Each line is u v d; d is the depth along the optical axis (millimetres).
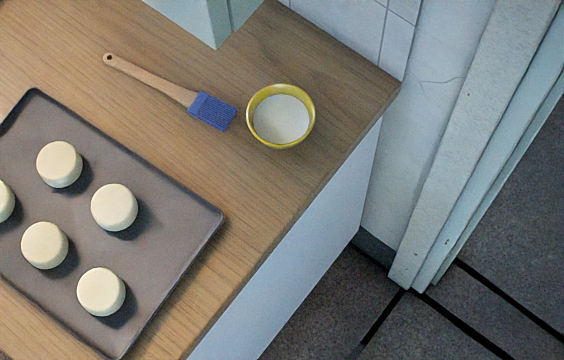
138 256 1073
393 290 1985
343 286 1990
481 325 1955
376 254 1954
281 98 1108
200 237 1078
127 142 1121
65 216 1091
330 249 1692
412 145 1319
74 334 1037
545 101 1014
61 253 1056
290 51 1152
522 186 2046
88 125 1122
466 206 1361
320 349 1950
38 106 1136
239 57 1152
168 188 1097
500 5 827
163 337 1048
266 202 1092
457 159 1200
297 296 1713
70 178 1087
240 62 1149
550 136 2081
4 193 1073
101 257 1074
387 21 1022
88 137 1121
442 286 1984
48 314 1045
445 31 971
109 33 1169
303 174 1102
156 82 1134
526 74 927
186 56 1155
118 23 1173
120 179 1103
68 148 1088
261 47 1155
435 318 1963
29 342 1050
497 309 1964
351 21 1084
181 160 1112
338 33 1137
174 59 1154
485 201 1387
